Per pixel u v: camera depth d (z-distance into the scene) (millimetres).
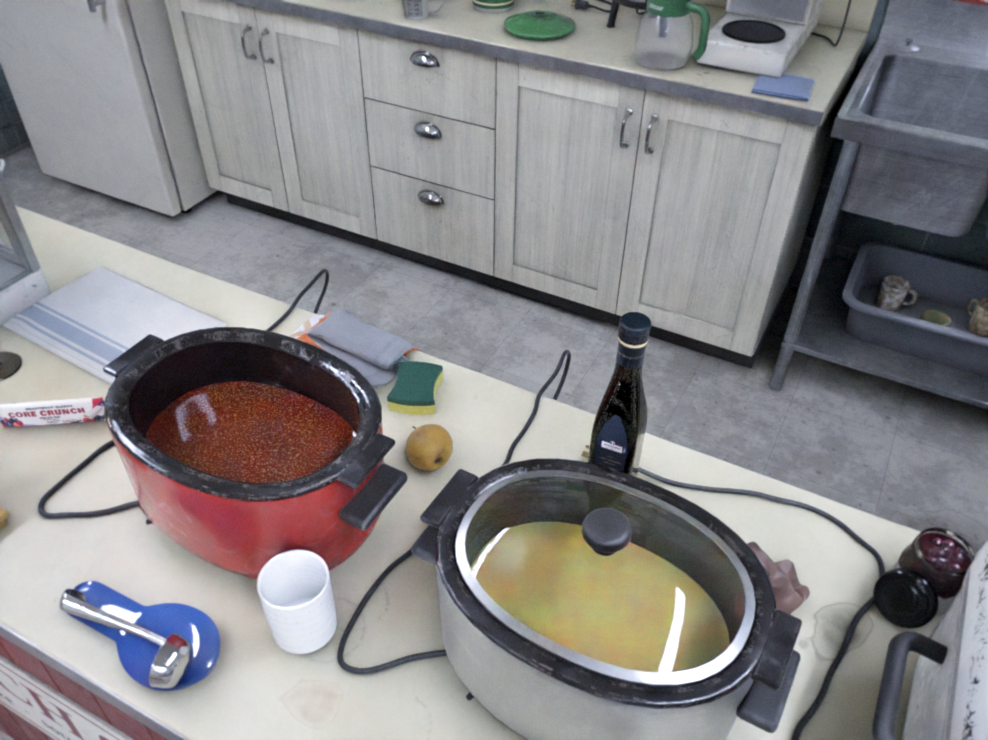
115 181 3332
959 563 951
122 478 1136
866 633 971
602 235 2595
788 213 2259
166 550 1048
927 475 2375
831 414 2557
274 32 2725
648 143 2286
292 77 2811
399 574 1025
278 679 921
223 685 916
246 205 3420
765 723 759
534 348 2778
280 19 2683
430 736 876
